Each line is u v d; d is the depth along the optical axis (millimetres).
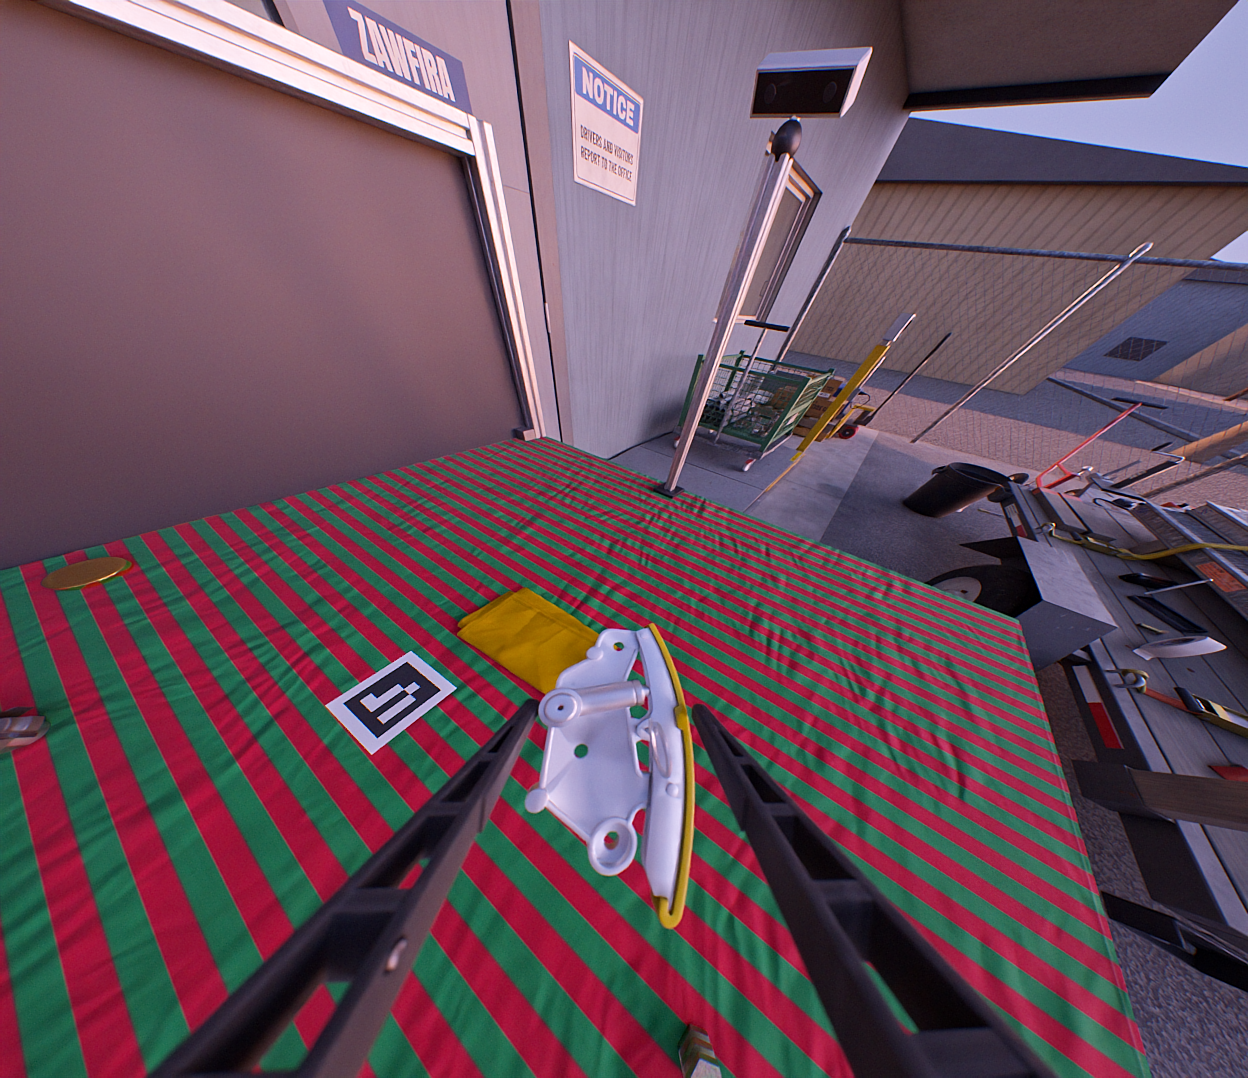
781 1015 200
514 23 692
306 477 543
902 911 242
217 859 223
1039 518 1434
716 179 1374
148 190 296
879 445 3334
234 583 398
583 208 1054
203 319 364
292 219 363
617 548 536
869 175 2382
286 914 209
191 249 330
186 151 297
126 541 430
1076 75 1729
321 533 484
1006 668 433
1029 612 845
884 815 288
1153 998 644
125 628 340
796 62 236
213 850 226
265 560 432
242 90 297
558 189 966
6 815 228
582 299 1278
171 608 363
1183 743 657
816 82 239
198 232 327
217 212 328
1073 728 1086
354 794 258
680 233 1424
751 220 314
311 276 401
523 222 957
